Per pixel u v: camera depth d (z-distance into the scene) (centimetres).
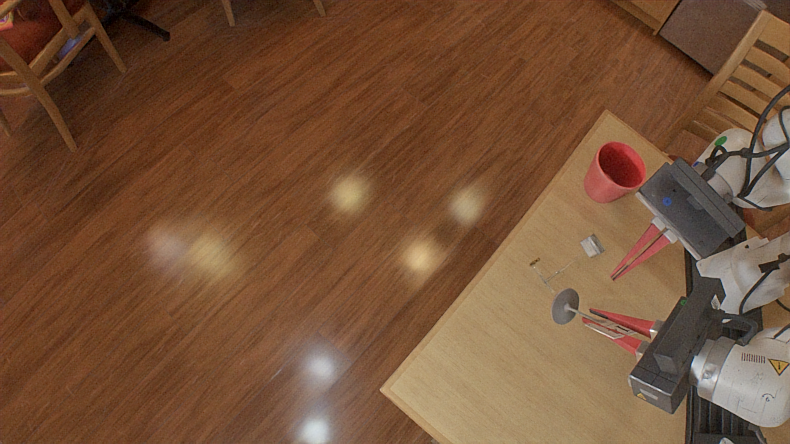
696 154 185.4
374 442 126.8
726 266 69.4
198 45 185.6
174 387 127.0
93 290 136.4
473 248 156.2
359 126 173.4
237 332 136.6
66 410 118.9
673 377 44.1
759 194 52.4
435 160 169.9
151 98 171.5
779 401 35.0
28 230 142.2
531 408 67.7
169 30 188.6
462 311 73.5
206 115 169.9
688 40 202.3
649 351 48.2
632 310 76.0
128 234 146.2
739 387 38.5
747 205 54.7
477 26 204.2
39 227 143.3
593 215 83.5
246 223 152.4
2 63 120.2
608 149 81.1
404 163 168.1
